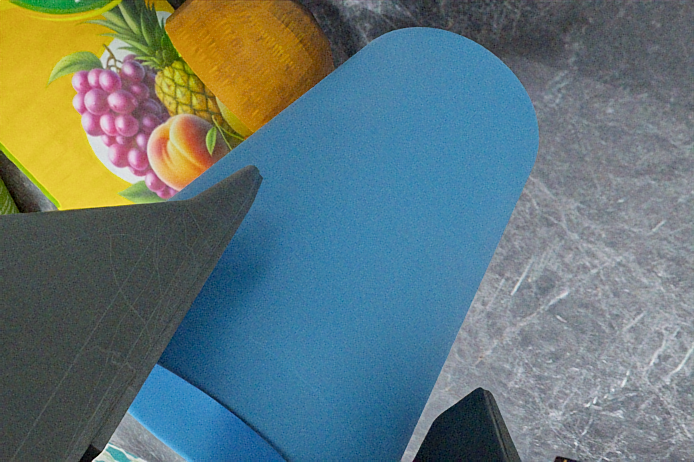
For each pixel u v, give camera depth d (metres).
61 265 0.054
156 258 0.066
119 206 0.067
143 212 0.070
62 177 0.212
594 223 0.230
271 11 0.192
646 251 0.228
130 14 0.207
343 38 0.226
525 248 0.249
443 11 0.205
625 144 0.207
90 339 0.051
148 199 0.211
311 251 0.107
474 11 0.201
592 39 0.192
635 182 0.214
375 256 0.111
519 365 0.291
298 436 0.094
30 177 0.223
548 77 0.204
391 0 0.210
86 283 0.055
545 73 0.204
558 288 0.255
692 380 0.255
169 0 0.247
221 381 0.092
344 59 0.231
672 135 0.199
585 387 0.282
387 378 0.113
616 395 0.278
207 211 0.082
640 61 0.190
